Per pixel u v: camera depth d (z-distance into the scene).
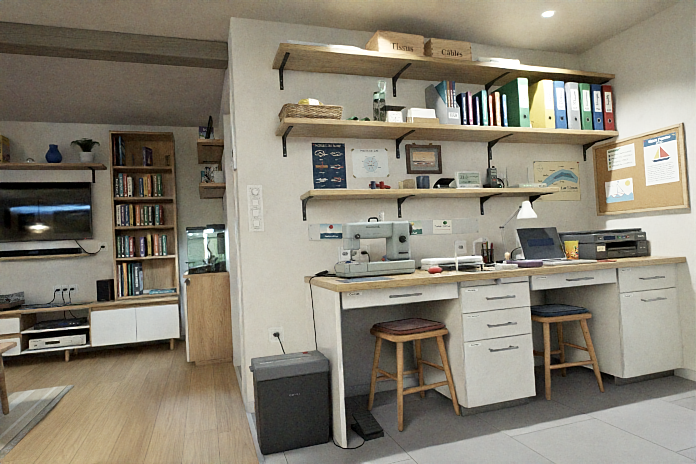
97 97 3.722
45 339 3.875
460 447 1.942
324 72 2.700
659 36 2.758
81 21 2.516
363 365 2.709
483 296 2.275
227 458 1.951
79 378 3.376
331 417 2.146
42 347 3.865
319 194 2.398
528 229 2.728
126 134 4.311
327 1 2.439
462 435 2.060
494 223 3.046
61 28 2.559
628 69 2.965
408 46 2.628
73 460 2.008
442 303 2.416
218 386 2.998
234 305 3.520
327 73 2.715
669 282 2.687
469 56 2.757
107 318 3.994
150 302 4.152
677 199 2.680
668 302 2.678
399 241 2.381
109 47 2.633
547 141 3.129
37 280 4.243
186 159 4.710
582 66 3.318
